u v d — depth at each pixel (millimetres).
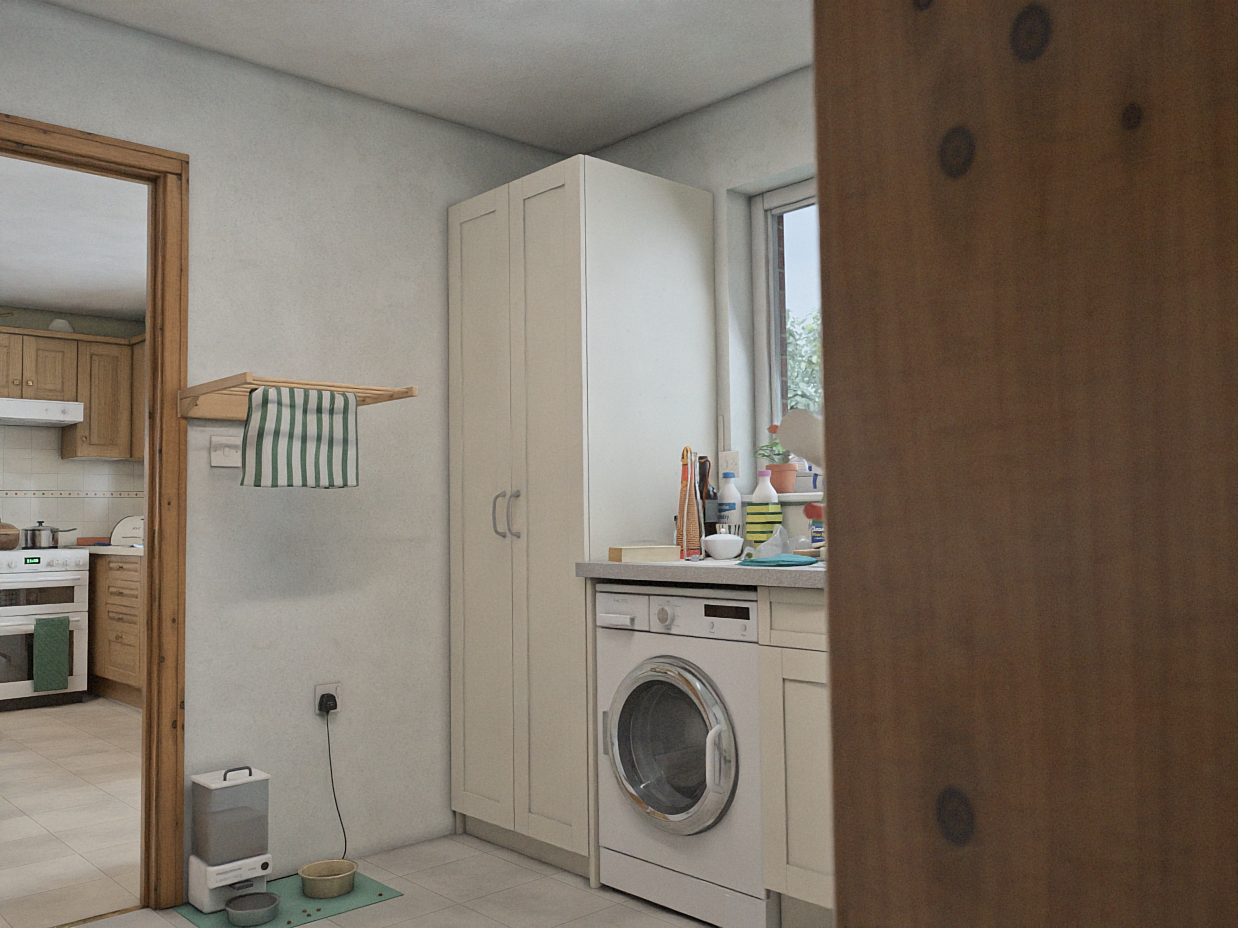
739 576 2499
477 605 3368
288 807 3062
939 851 388
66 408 6224
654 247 3233
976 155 384
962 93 389
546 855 3136
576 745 2980
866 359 417
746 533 3028
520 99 3390
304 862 3087
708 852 2617
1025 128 371
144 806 2831
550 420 3119
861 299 420
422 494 3427
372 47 3004
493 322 3345
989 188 380
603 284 3078
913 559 399
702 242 3386
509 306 3272
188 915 2745
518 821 3168
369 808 3240
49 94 2718
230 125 3045
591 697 2938
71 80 2756
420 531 3415
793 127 3199
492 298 3353
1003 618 372
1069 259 358
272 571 3065
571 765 2994
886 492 409
